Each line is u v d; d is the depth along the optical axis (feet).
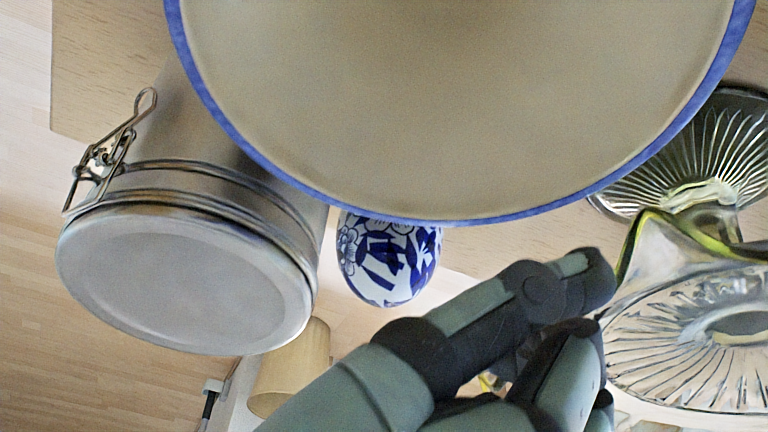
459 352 0.428
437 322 0.437
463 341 0.431
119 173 0.735
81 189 5.756
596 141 0.627
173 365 8.391
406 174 0.708
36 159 5.503
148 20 1.031
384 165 0.708
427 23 0.773
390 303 1.071
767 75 0.994
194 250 0.708
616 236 1.320
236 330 0.841
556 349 0.487
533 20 0.702
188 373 8.536
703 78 0.518
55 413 10.106
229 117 0.605
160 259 0.730
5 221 6.254
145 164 0.724
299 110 0.672
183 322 0.839
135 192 0.683
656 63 0.565
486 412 0.393
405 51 0.752
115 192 0.692
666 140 0.569
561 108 0.660
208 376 8.548
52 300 7.369
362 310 6.873
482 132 0.708
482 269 1.458
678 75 0.546
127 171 0.743
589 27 0.632
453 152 0.711
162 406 9.506
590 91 0.634
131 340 7.955
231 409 7.036
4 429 10.791
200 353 0.896
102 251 0.727
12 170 5.649
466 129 0.715
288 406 0.383
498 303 0.455
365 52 0.729
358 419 0.362
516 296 0.464
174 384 8.855
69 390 9.359
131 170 0.729
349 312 6.933
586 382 0.463
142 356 8.274
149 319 0.841
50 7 4.300
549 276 0.482
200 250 0.707
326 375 0.402
